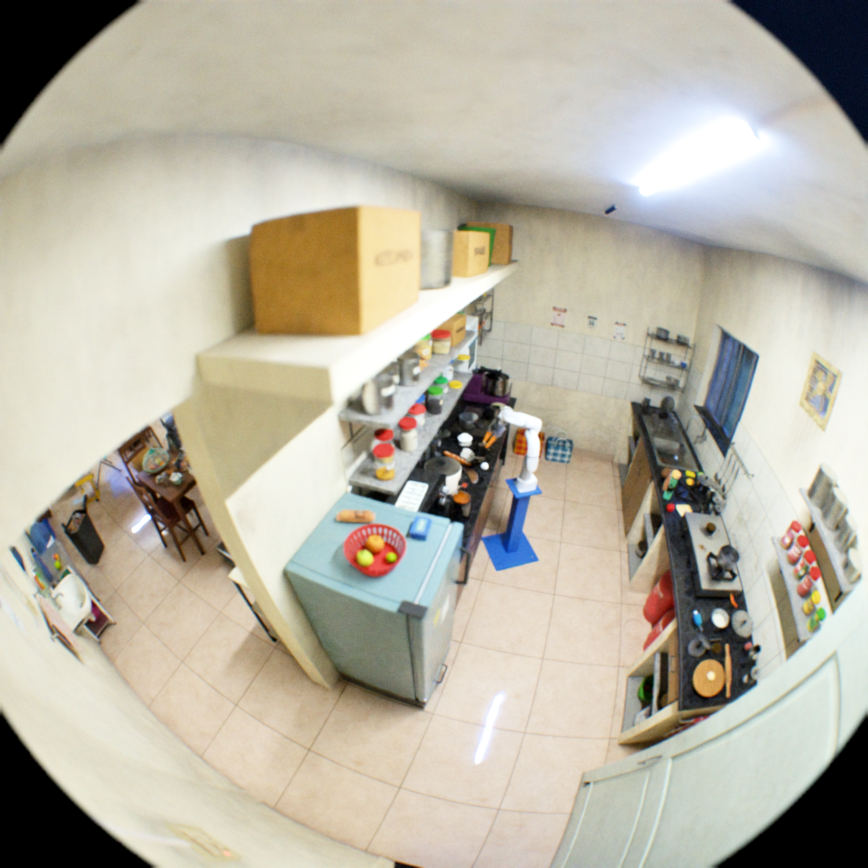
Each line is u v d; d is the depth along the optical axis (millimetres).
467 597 2626
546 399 4129
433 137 968
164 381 716
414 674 1490
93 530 2332
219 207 716
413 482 2078
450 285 1505
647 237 2844
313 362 699
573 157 1024
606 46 231
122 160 352
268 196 876
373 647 1420
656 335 3185
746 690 868
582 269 3287
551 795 1146
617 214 2496
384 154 1214
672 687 1168
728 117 264
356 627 1354
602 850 446
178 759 787
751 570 1443
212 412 906
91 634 1467
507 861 708
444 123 804
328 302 809
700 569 1591
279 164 857
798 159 209
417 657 1330
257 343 837
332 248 739
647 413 3512
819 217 368
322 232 723
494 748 1525
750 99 155
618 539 3075
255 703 1659
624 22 144
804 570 829
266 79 362
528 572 2825
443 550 1437
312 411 1419
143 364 639
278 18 168
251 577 1241
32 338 303
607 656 2039
